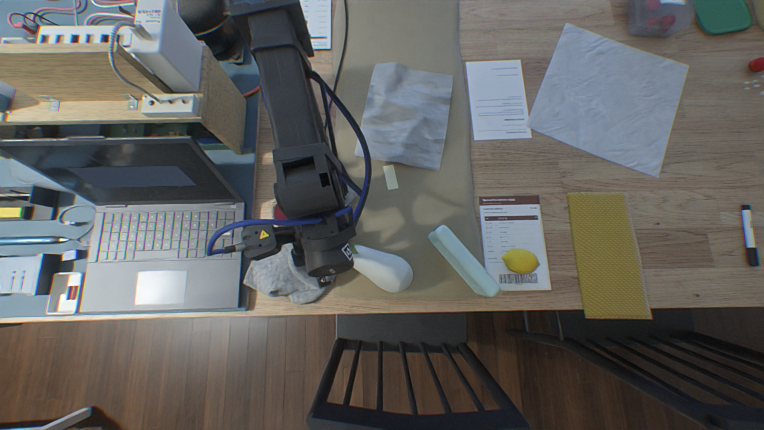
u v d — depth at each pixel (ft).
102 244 2.294
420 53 2.704
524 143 2.539
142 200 2.280
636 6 2.795
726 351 2.808
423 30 2.750
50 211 2.370
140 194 2.202
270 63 1.255
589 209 2.407
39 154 1.780
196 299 2.209
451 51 2.705
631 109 2.590
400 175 2.483
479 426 1.789
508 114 2.590
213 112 2.031
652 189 2.454
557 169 2.493
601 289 2.287
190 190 2.165
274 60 1.257
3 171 2.464
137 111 1.896
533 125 2.566
